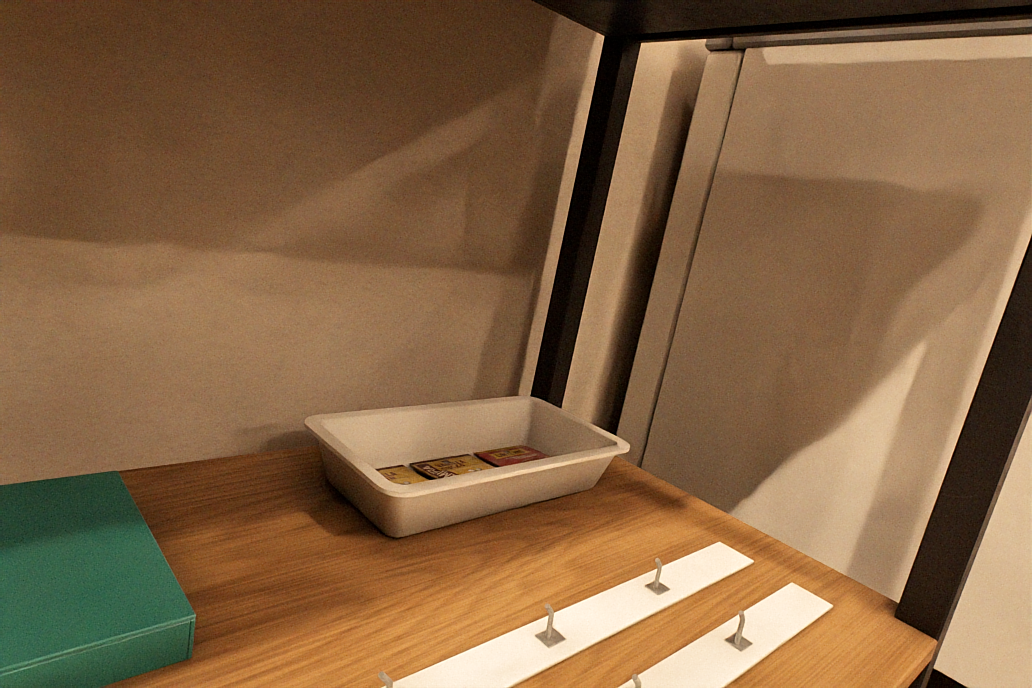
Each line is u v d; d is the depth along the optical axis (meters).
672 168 1.062
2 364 0.539
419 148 0.741
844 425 0.818
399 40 0.688
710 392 0.955
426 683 0.392
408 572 0.505
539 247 0.913
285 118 0.633
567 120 0.879
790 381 0.868
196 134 0.586
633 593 0.529
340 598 0.459
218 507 0.546
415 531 0.554
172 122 0.571
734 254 0.926
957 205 0.728
